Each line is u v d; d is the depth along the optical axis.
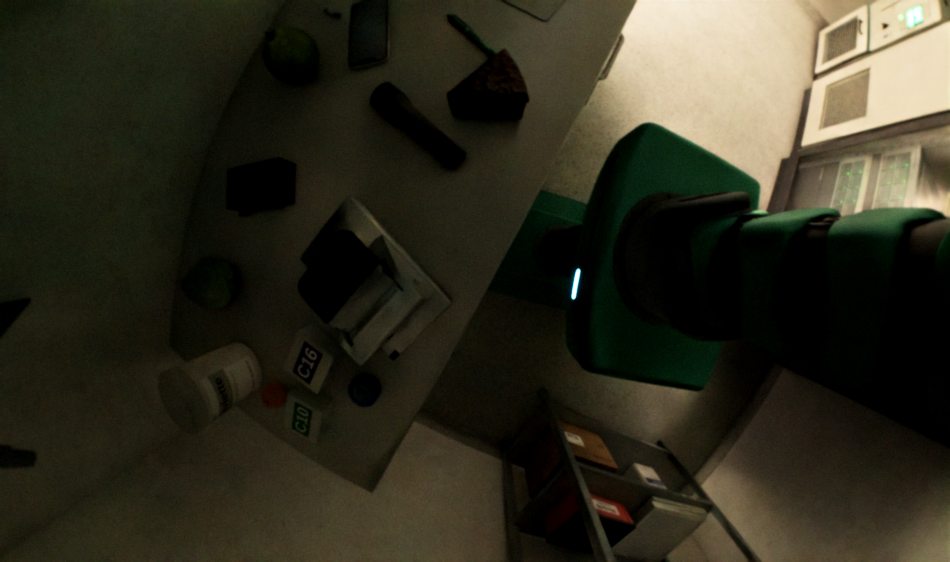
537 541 0.890
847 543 0.403
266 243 0.411
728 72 1.012
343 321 0.323
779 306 0.130
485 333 1.331
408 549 0.671
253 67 0.358
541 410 1.235
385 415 0.450
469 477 1.117
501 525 0.916
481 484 1.104
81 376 0.247
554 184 1.203
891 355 0.052
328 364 0.391
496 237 0.394
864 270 0.063
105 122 0.184
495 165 0.377
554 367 1.343
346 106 0.369
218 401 0.333
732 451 1.271
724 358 1.294
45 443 0.170
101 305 0.273
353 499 0.753
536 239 1.008
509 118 0.364
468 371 1.367
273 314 0.432
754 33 0.928
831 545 0.459
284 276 0.419
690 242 0.219
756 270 0.143
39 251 0.150
